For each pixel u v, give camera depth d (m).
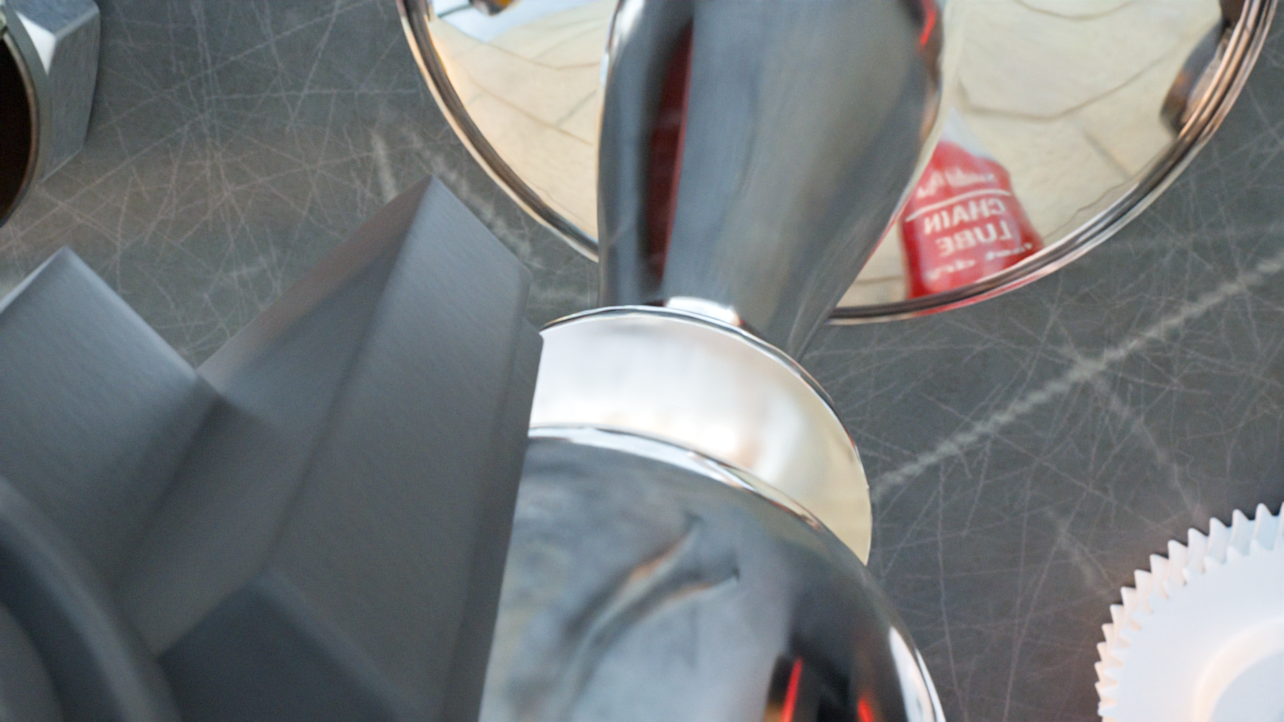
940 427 0.331
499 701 0.089
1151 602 0.323
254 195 0.338
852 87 0.197
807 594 0.101
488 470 0.064
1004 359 0.326
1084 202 0.305
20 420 0.064
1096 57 0.293
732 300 0.157
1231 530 0.327
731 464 0.111
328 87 0.330
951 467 0.333
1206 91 0.298
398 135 0.330
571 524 0.100
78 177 0.342
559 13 0.303
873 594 0.107
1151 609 0.325
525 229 0.332
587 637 0.093
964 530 0.336
